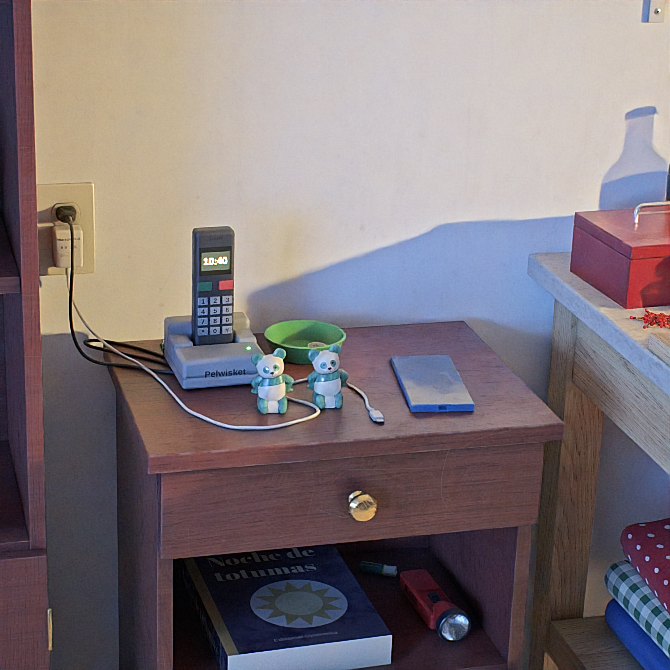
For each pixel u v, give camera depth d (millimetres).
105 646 2261
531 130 2168
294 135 2088
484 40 2110
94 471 2170
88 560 2211
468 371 2036
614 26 2149
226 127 2062
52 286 2072
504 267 2224
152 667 1942
